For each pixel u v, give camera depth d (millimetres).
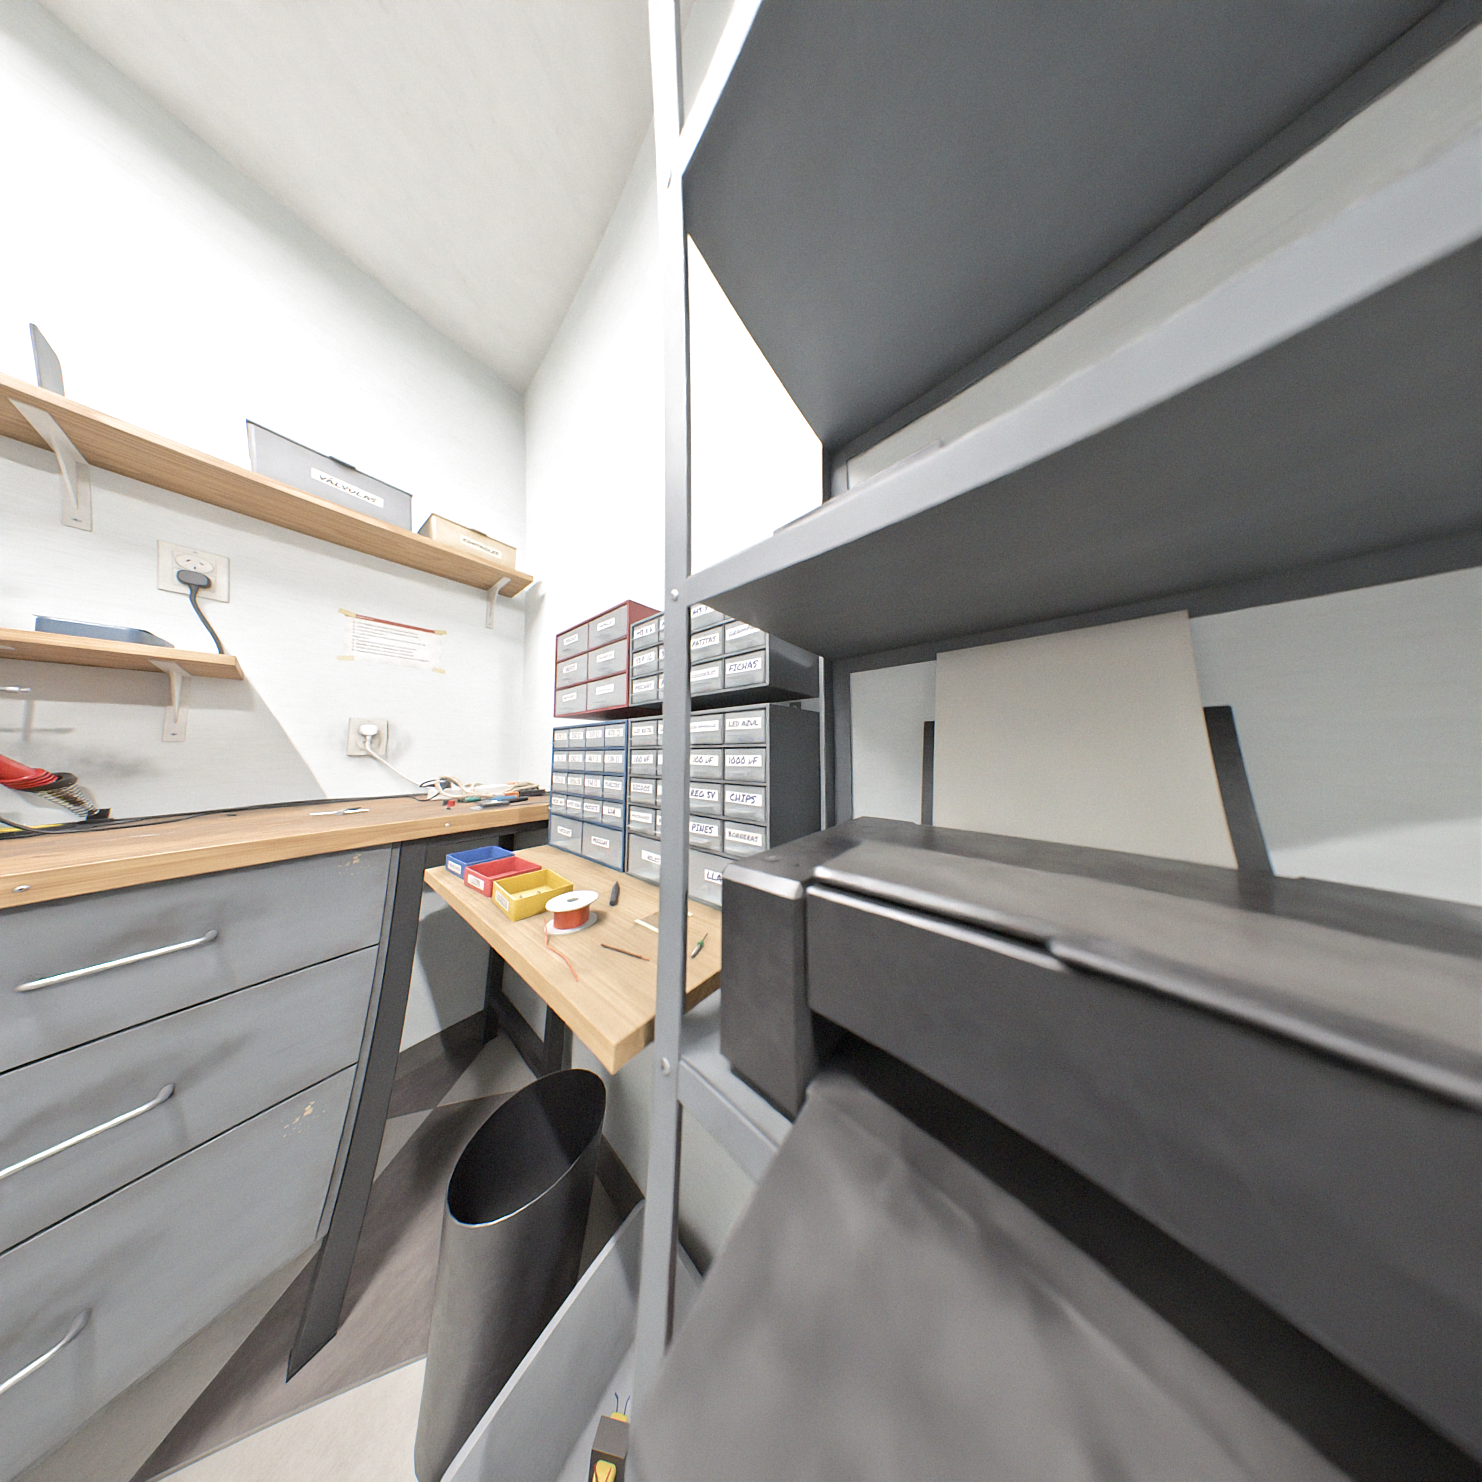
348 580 1200
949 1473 130
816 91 323
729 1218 692
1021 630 440
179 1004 649
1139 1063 147
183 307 1080
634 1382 298
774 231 382
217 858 641
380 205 1181
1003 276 421
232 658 890
